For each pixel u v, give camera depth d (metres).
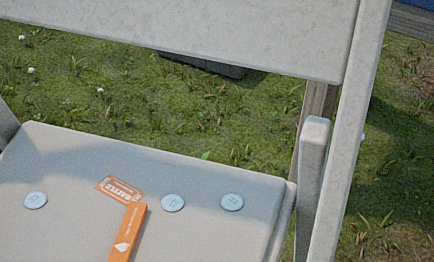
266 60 0.609
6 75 1.601
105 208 0.749
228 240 0.722
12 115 0.844
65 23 0.647
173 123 1.497
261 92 1.573
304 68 0.603
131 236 0.711
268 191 0.770
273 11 0.593
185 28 0.619
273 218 0.745
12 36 1.706
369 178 1.394
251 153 1.438
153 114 1.516
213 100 1.552
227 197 0.760
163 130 1.475
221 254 0.709
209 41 0.617
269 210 0.751
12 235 0.722
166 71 1.613
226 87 1.583
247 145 1.435
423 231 1.302
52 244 0.715
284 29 0.596
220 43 0.615
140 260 0.702
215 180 0.780
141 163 0.796
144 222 0.737
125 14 0.629
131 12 0.627
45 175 0.781
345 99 0.595
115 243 0.705
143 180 0.778
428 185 1.383
